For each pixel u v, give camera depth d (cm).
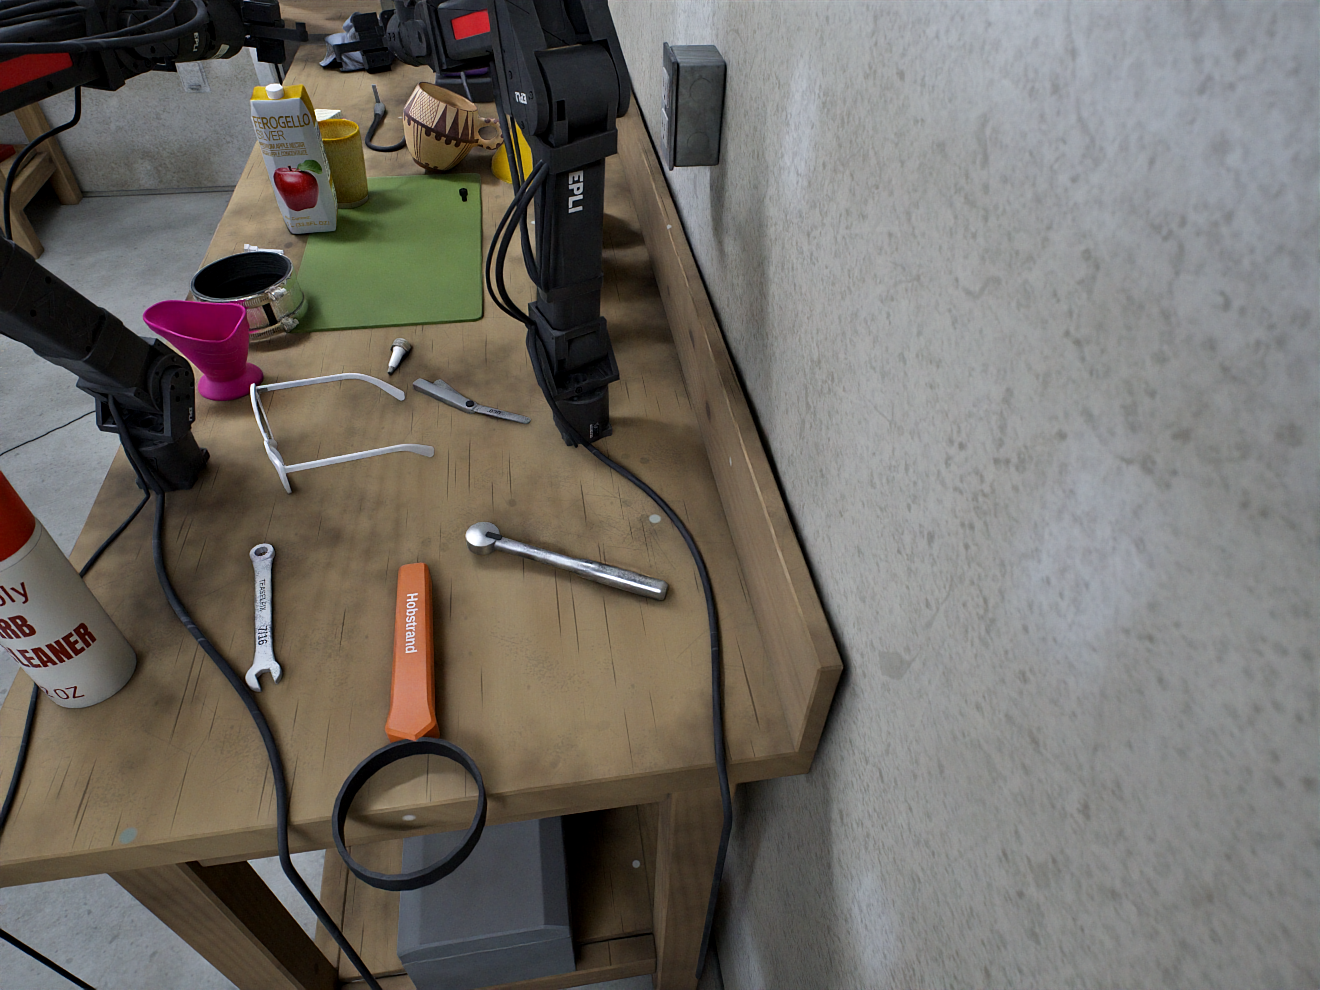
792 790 79.8
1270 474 23.6
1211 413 25.4
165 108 308.7
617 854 127.6
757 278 75.1
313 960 105.7
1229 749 26.0
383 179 136.5
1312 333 21.9
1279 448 23.2
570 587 77.8
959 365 40.4
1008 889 40.5
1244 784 25.5
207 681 69.6
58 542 197.4
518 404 96.8
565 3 67.2
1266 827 24.8
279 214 127.8
